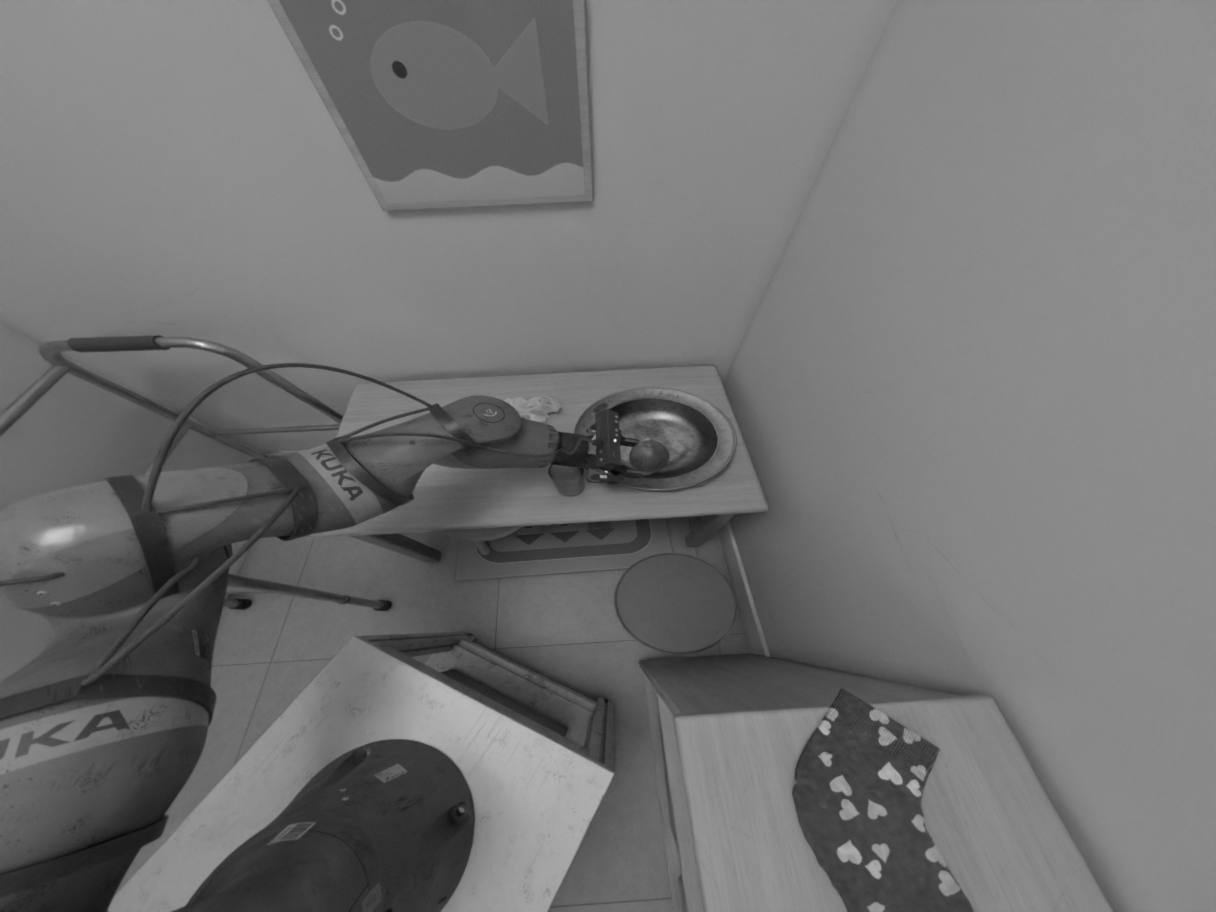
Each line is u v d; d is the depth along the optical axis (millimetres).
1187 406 261
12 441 803
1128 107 274
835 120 555
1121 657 307
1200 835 274
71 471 888
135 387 1021
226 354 769
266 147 546
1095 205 297
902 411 499
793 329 739
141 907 473
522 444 611
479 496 820
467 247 705
